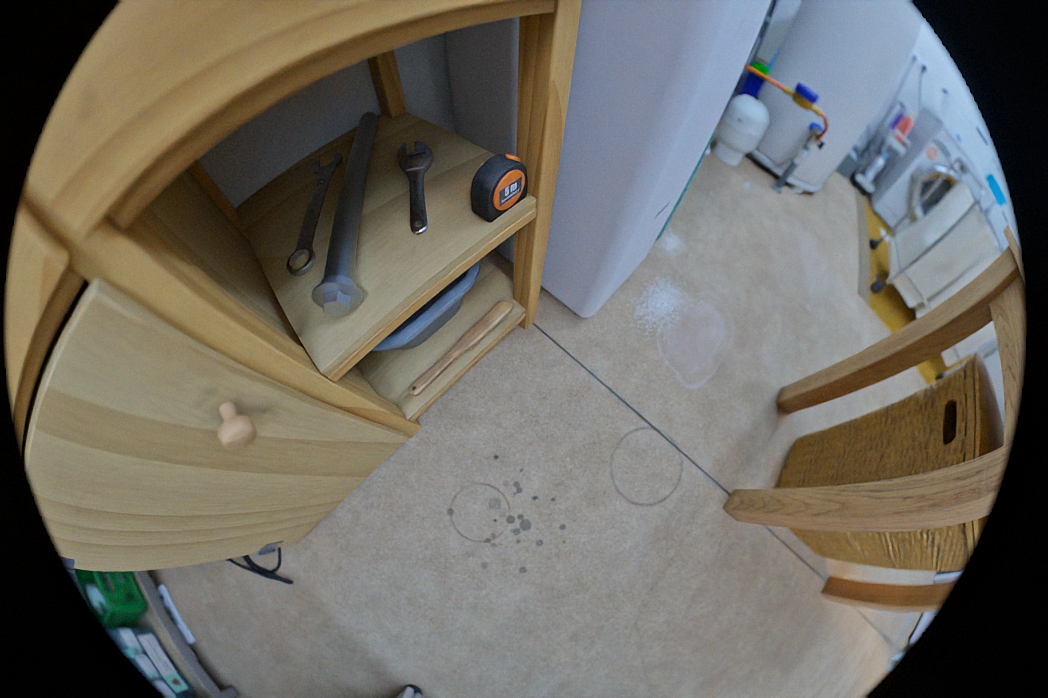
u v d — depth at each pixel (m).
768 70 1.272
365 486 0.591
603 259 0.548
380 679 0.384
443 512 0.577
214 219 0.290
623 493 0.597
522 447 0.642
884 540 0.243
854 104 0.612
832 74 0.596
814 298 0.834
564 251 0.618
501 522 0.572
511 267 0.843
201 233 0.222
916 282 0.661
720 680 0.356
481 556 0.538
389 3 0.098
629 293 0.815
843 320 0.798
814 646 0.335
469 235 0.358
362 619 0.454
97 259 0.066
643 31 0.224
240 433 0.166
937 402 0.219
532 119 0.294
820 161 0.909
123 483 0.104
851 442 0.411
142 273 0.094
